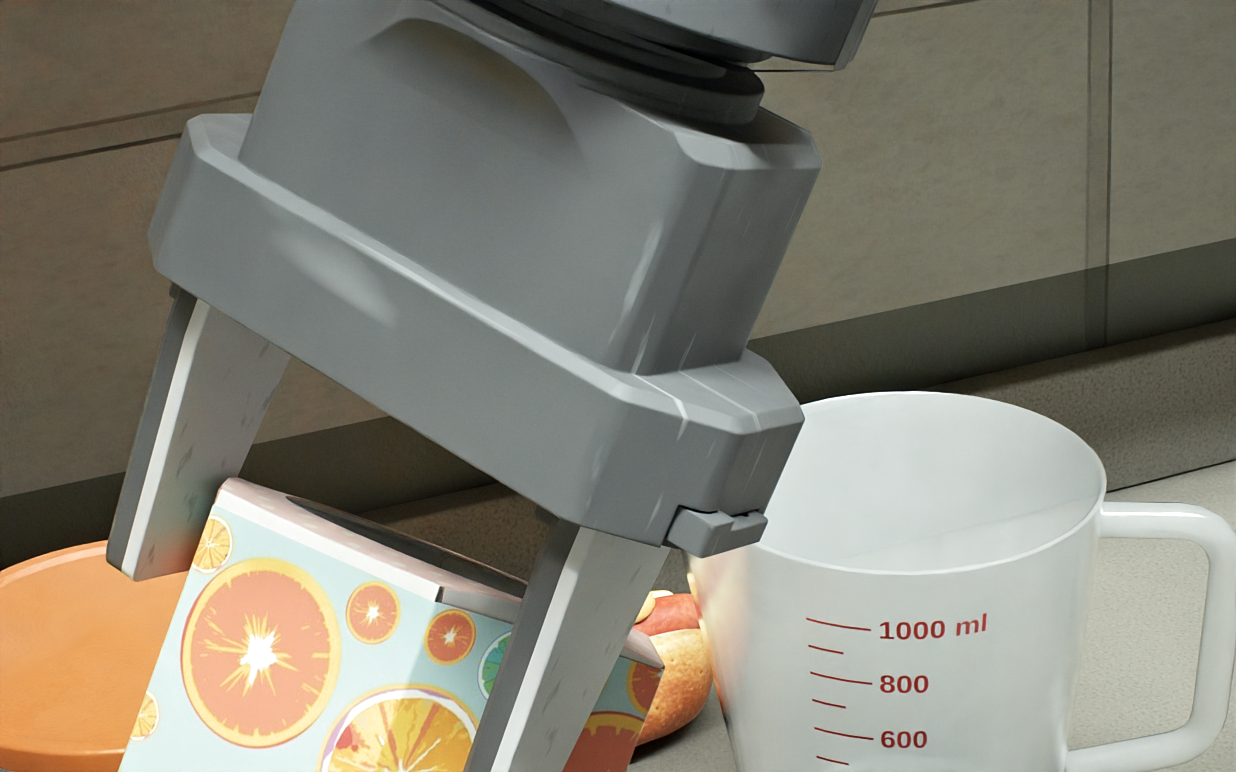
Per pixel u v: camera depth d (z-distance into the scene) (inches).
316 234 17.64
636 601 18.45
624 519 16.98
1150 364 43.07
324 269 17.63
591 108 16.67
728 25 16.24
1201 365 43.49
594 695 18.64
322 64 17.64
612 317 16.76
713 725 38.04
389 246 17.49
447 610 18.37
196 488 19.64
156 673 19.20
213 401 19.28
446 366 17.24
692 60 17.01
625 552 17.88
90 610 31.88
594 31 16.76
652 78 16.72
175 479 19.35
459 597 18.40
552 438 16.90
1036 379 42.35
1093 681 38.51
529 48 16.62
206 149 18.11
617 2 16.04
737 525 17.40
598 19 16.58
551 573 17.52
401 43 17.28
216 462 19.71
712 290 17.25
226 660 18.97
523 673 17.78
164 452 19.09
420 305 17.30
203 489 19.73
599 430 16.74
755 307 17.97
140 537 19.37
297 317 17.76
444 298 17.21
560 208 16.87
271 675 18.79
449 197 17.25
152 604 31.95
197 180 18.08
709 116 17.10
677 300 16.89
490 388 17.09
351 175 17.59
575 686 18.27
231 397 19.46
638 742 36.91
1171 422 43.69
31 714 29.75
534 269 16.99
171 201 18.43
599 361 16.84
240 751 18.80
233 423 19.65
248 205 17.89
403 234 17.43
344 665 18.55
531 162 16.94
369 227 17.56
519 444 17.02
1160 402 43.44
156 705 19.16
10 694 30.16
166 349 18.91
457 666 18.50
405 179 17.40
